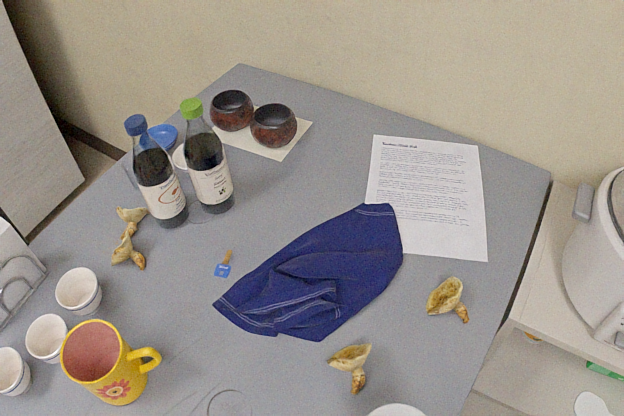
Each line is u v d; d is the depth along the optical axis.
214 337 0.607
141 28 1.184
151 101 1.433
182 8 1.037
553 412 0.797
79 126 1.974
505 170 0.787
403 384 0.551
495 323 0.596
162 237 0.725
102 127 1.817
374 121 0.888
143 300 0.649
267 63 1.021
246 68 1.041
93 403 0.542
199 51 1.121
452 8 0.683
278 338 0.604
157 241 0.720
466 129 0.842
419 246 0.689
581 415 0.778
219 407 0.541
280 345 0.597
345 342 0.595
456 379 0.549
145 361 0.584
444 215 0.725
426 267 0.665
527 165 0.794
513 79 0.709
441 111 0.848
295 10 0.867
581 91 0.644
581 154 0.721
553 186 0.783
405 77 0.840
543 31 0.616
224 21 0.995
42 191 1.642
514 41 0.659
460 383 0.545
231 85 0.997
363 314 0.621
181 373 0.573
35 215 1.650
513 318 0.620
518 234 0.693
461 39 0.715
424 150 0.828
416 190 0.763
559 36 0.605
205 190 0.697
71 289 0.636
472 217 0.721
